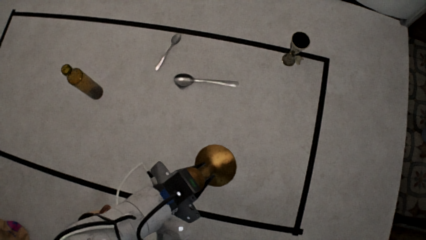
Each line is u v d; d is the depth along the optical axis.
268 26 1.011
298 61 0.925
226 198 0.911
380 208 0.900
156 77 0.977
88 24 1.014
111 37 1.004
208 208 0.905
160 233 0.514
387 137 0.944
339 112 0.959
